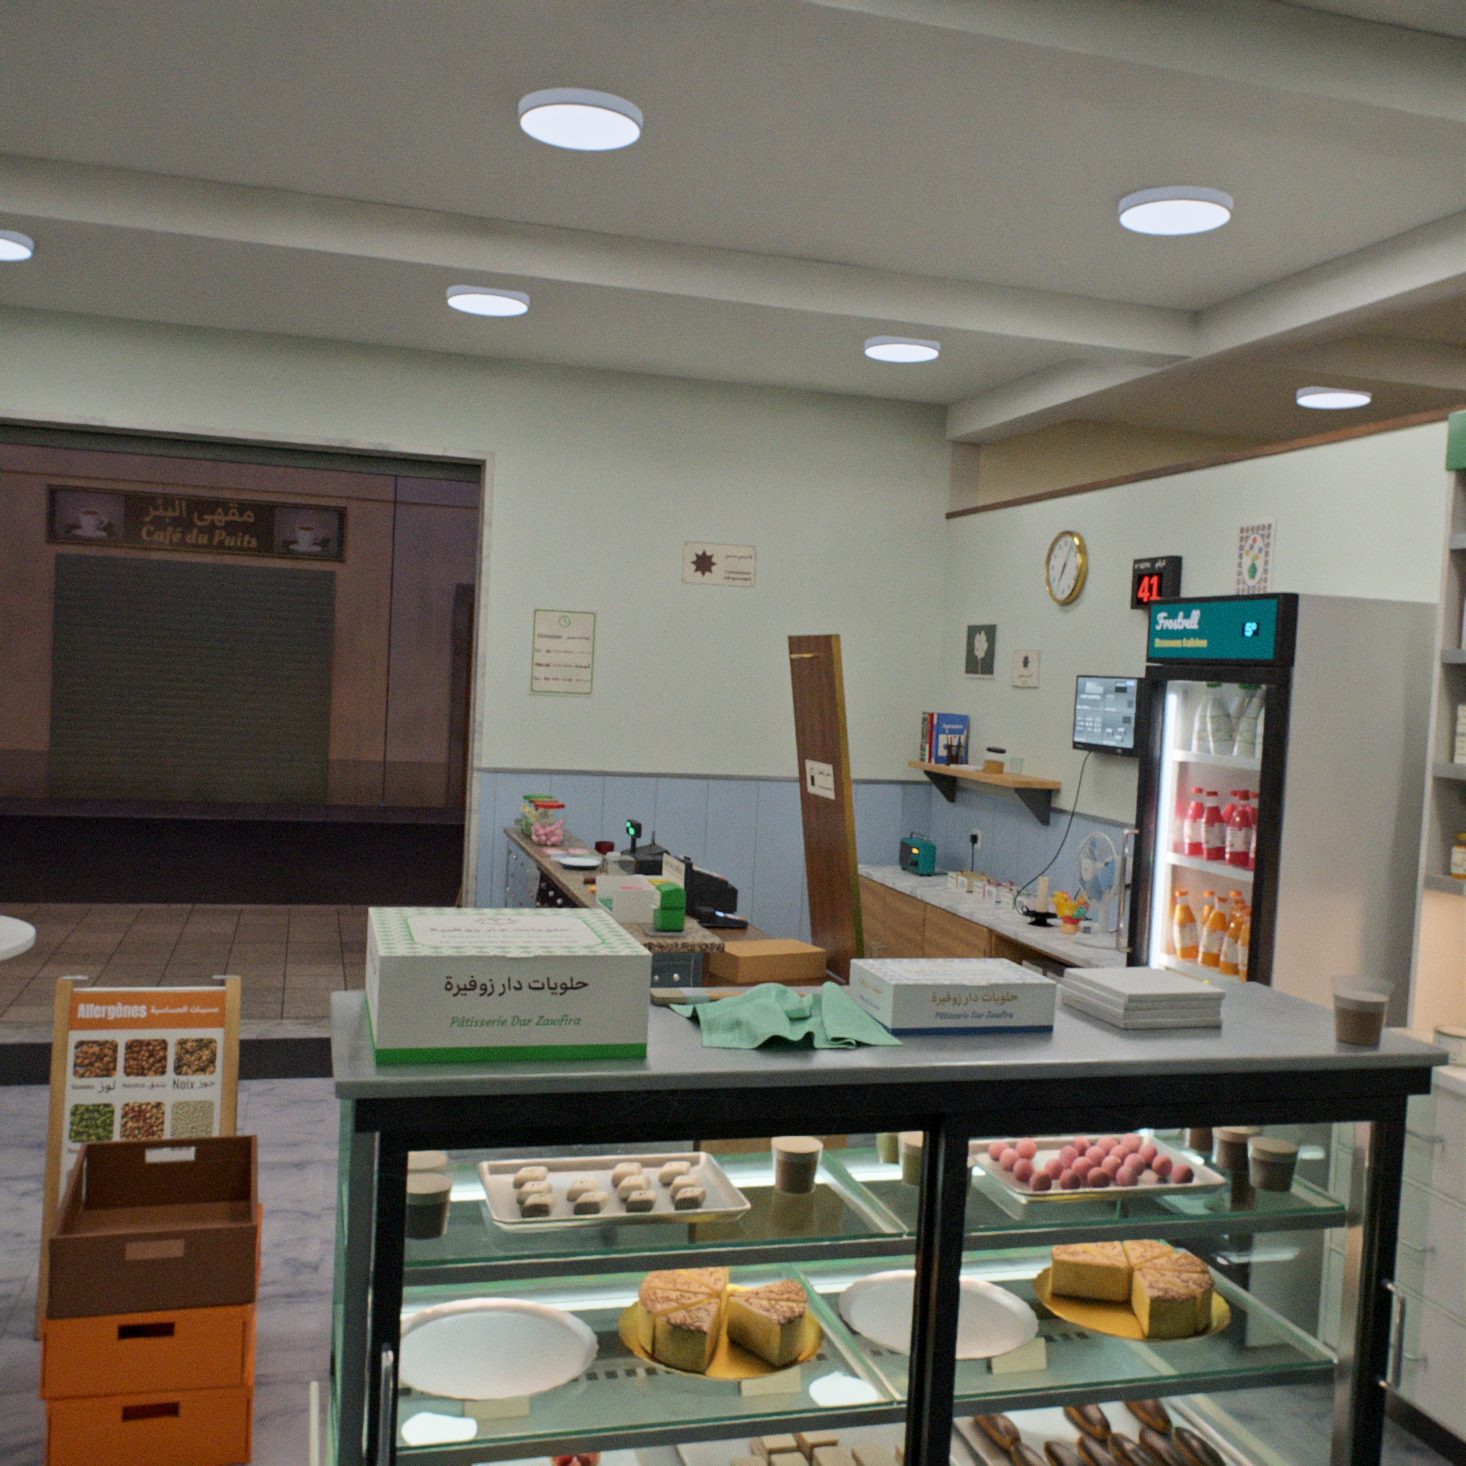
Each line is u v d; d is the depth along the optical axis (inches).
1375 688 150.40
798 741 180.95
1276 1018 75.33
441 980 59.18
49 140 158.32
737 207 169.18
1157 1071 65.89
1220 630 156.49
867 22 105.18
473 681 271.40
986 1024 68.92
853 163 152.64
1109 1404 85.95
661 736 273.48
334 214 173.24
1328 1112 69.07
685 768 275.09
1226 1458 80.47
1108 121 137.79
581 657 268.38
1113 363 225.57
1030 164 150.26
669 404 270.15
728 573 274.93
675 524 271.80
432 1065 58.82
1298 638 147.58
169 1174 141.06
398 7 121.20
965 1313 77.47
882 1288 80.09
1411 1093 69.95
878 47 109.27
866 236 177.81
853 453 280.33
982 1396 69.19
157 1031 148.61
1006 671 259.88
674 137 147.78
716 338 237.08
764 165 154.63
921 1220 65.10
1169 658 165.65
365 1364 60.06
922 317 193.86
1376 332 211.44
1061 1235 69.77
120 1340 118.89
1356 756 150.27
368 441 256.02
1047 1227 69.59
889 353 234.31
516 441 263.05
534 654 266.03
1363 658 149.79
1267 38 112.30
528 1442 63.34
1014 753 255.81
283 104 144.26
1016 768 254.89
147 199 167.68
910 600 285.27
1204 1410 86.03
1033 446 290.36
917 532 284.82
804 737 178.55
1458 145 122.57
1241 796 161.64
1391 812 151.83
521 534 264.27
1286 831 148.54
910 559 284.76
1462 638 142.92
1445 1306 129.88
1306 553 182.55
